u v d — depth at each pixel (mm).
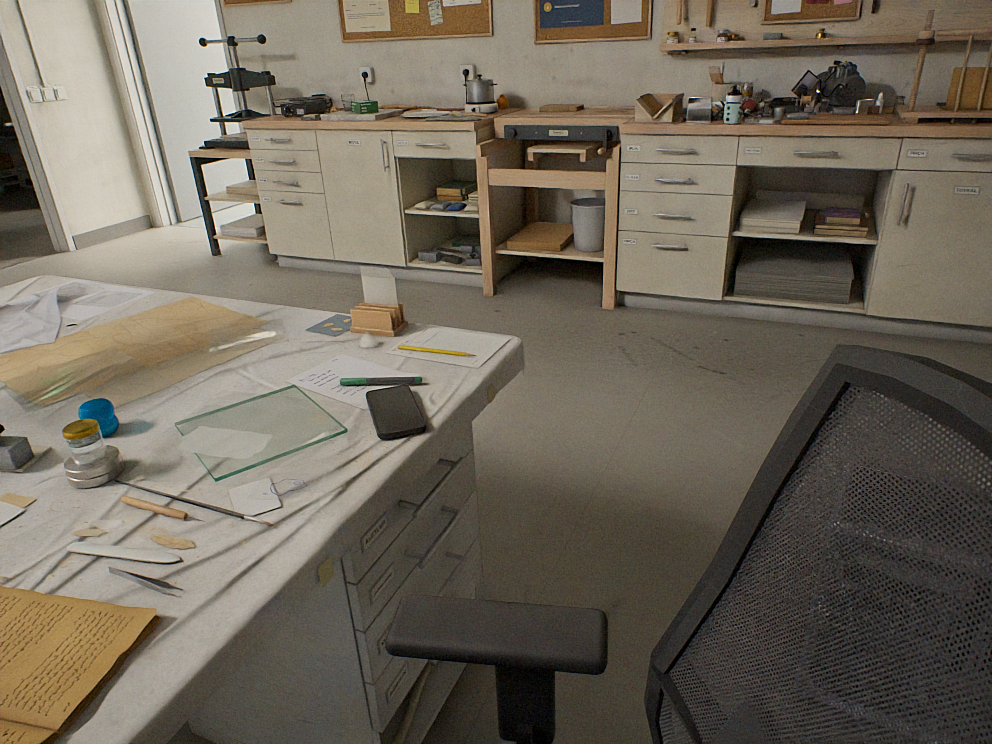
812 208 3498
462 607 810
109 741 593
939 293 2921
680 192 3171
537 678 793
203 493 918
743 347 3059
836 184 3532
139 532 848
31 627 702
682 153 3096
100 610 721
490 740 1400
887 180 2963
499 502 2114
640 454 2321
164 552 805
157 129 5414
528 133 3537
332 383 1197
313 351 1329
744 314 3355
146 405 1154
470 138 3522
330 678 1137
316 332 1411
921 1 3095
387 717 1158
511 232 4105
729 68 3524
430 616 799
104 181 5210
